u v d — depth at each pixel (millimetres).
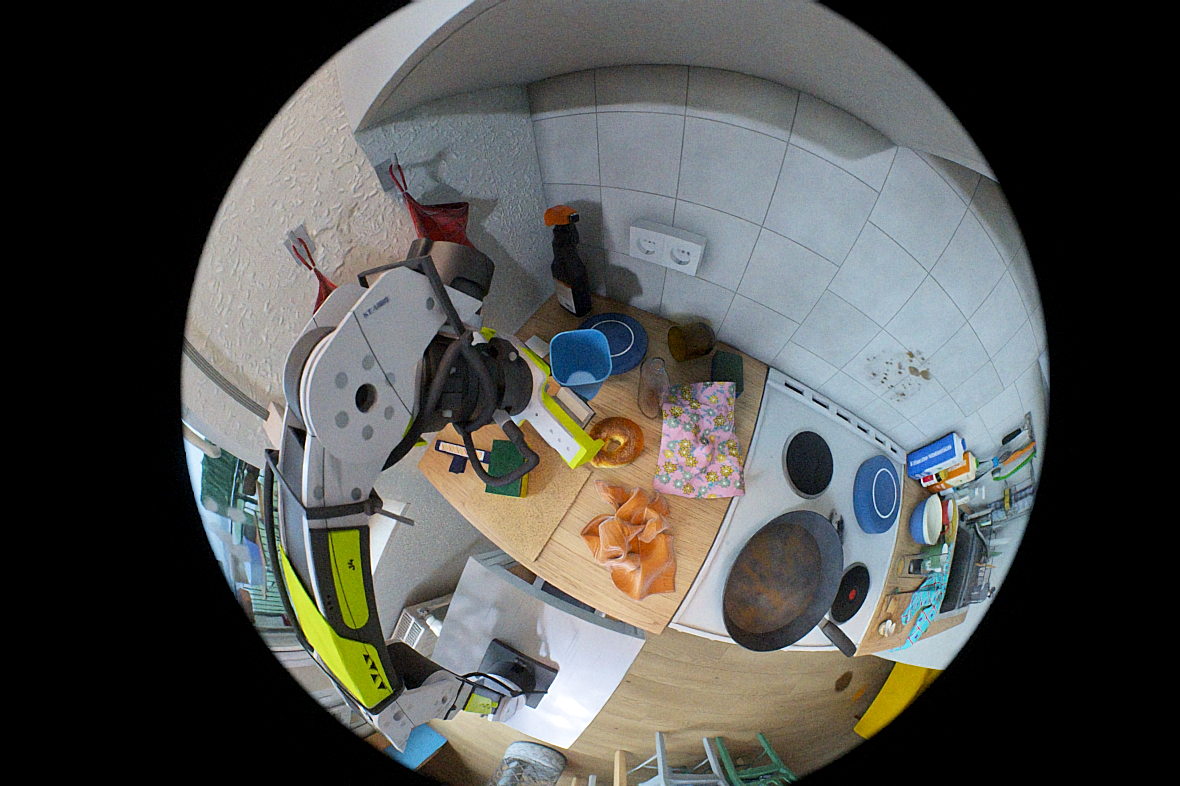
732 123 179
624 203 380
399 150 134
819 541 312
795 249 288
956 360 148
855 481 372
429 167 193
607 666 252
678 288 493
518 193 370
